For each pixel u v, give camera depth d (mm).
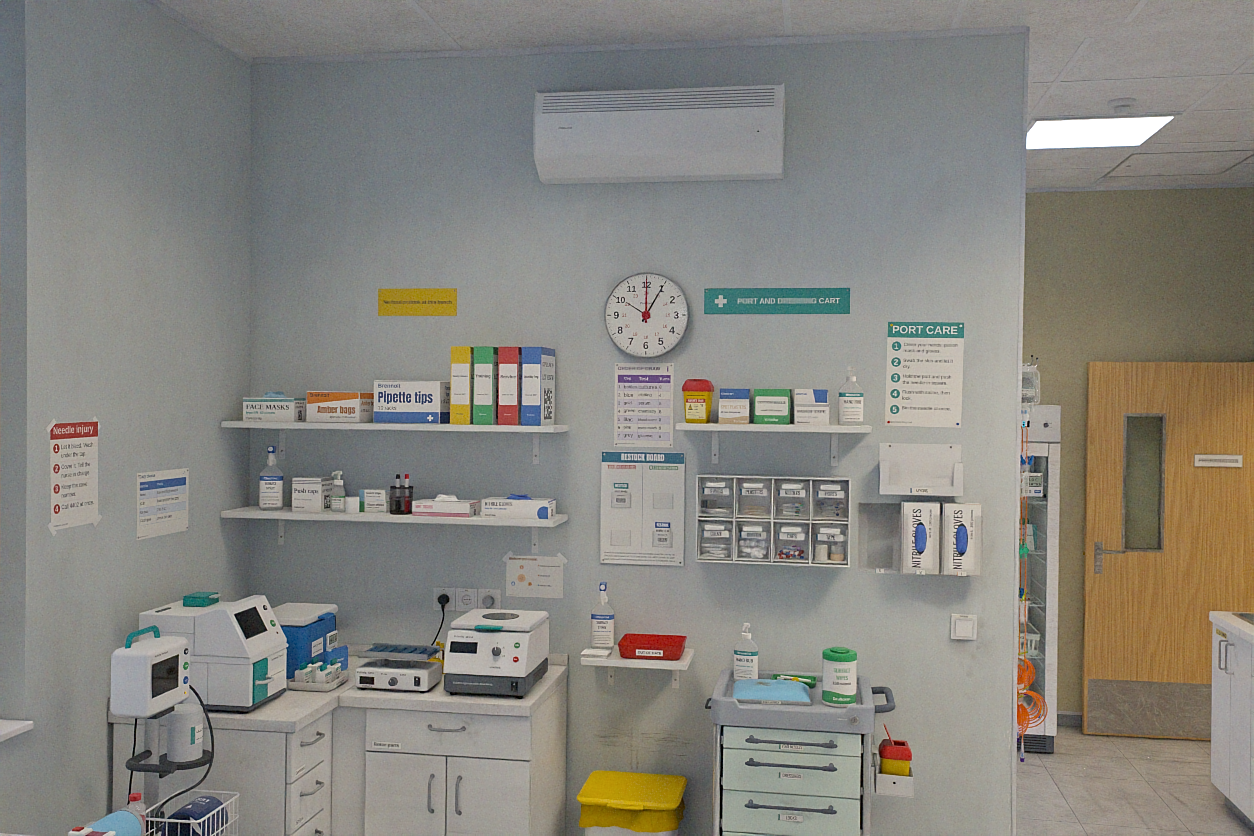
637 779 3961
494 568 4174
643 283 4034
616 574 4099
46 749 3226
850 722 3499
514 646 3664
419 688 3708
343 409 4054
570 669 4132
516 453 4154
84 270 3353
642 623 4086
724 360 4023
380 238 4228
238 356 4234
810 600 3986
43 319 3182
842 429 3753
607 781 3937
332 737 3730
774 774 3550
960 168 3882
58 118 3236
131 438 3589
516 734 3602
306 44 4113
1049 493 6109
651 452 4063
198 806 3121
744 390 3922
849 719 3501
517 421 3936
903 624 3934
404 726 3663
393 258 4221
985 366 3877
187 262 3889
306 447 4288
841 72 3943
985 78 3865
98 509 3432
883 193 3925
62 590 3278
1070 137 5369
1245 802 5007
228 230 4153
